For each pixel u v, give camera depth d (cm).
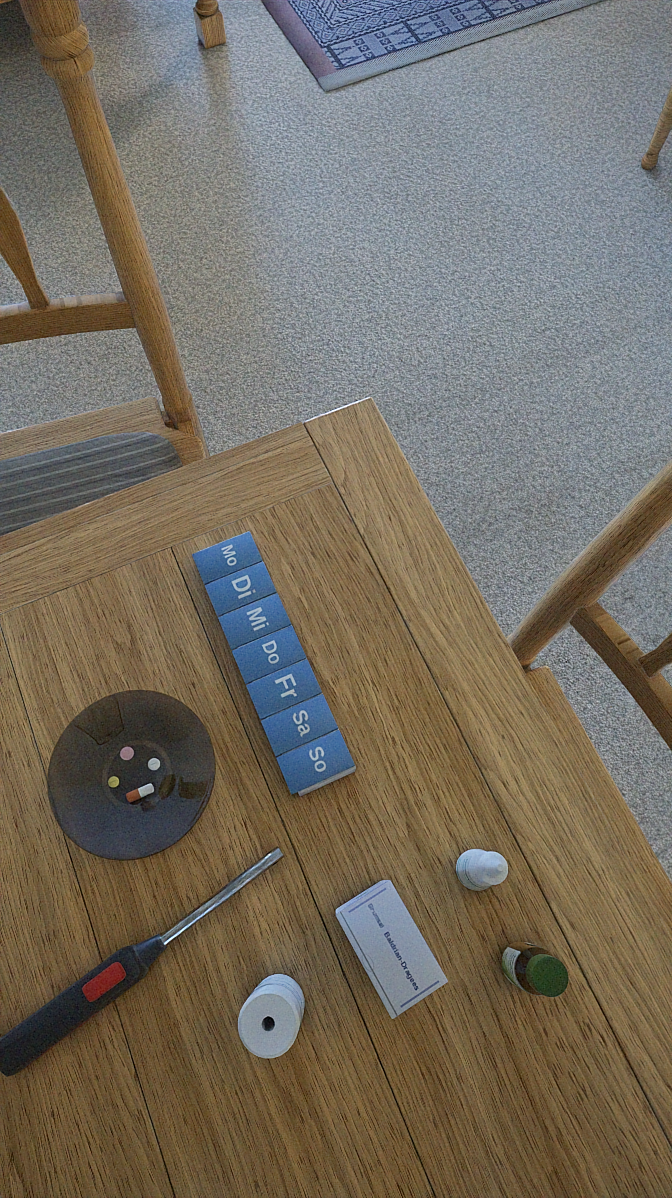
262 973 51.9
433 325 165.8
